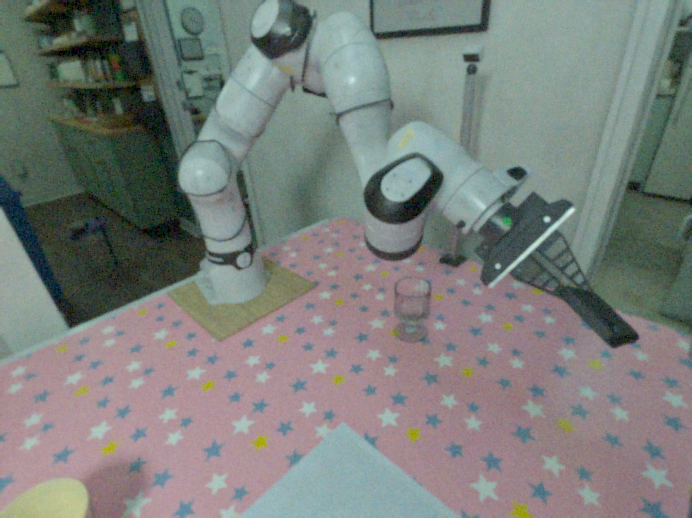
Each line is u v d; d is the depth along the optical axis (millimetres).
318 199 1746
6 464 584
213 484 546
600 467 540
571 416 618
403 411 644
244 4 1556
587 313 386
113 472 567
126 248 2882
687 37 3167
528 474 537
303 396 683
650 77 777
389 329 836
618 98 817
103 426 642
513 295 927
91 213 3618
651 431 585
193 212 2919
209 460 580
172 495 534
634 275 2226
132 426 640
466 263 1075
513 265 503
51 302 893
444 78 1093
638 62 771
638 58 768
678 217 2920
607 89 837
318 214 1793
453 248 1058
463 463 557
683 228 1776
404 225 487
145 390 711
